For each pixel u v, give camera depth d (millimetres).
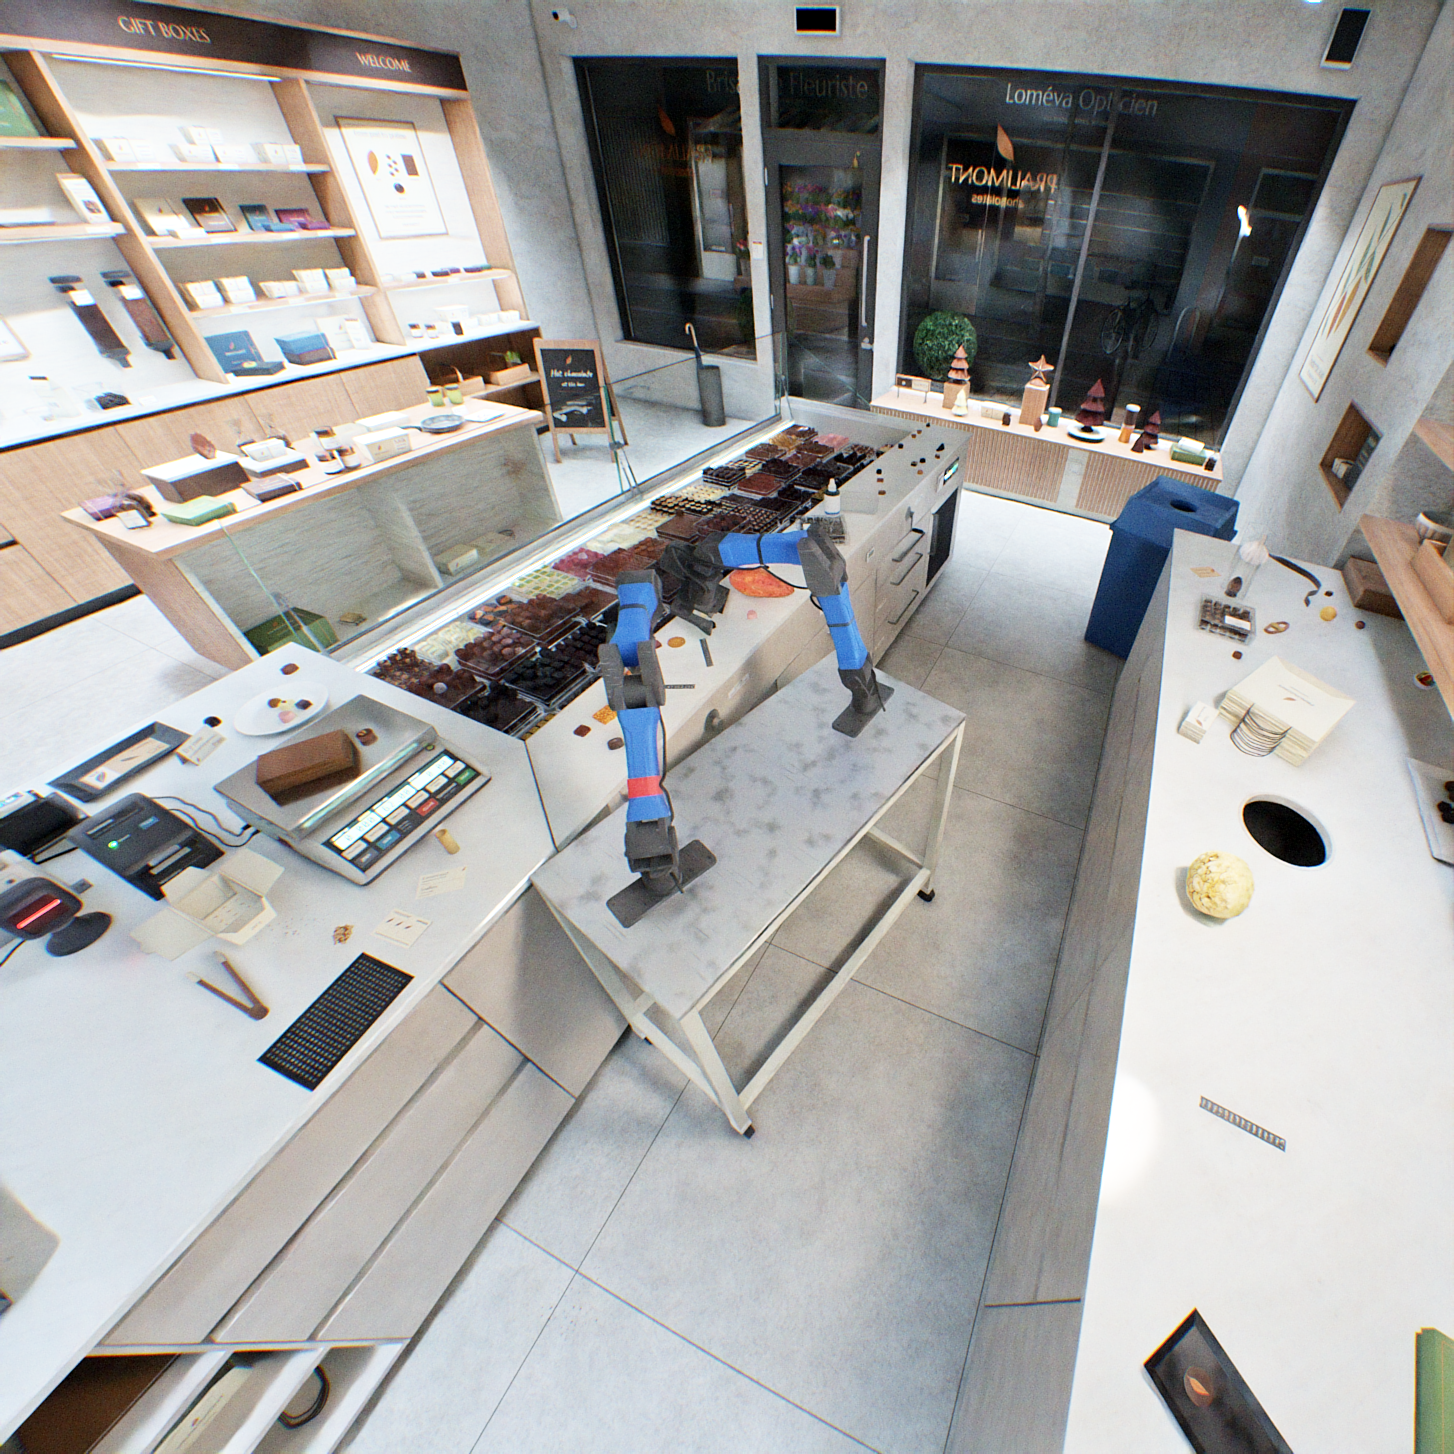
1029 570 3896
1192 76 3214
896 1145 1542
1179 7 3059
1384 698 1661
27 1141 718
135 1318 654
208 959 917
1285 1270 721
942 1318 1292
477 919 1019
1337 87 3033
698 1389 1173
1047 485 4550
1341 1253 736
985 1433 920
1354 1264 728
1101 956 1332
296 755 1054
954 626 3349
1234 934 1078
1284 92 3202
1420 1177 804
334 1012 880
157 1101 770
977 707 2865
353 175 3514
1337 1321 685
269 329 3393
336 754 1065
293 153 3109
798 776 1315
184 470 2149
